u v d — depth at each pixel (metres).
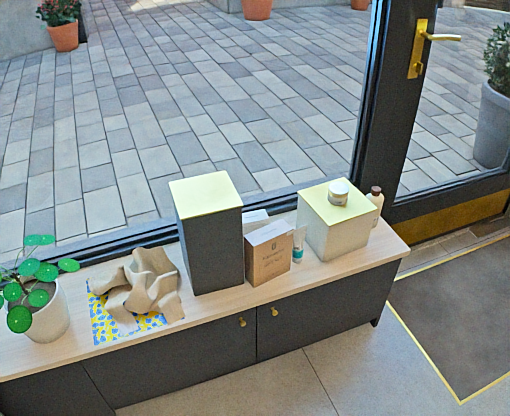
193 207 0.976
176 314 1.102
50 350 1.045
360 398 1.395
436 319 1.611
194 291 1.142
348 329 1.598
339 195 1.157
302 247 1.204
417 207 1.708
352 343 1.559
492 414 1.299
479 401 1.343
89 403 1.251
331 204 1.189
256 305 1.163
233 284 1.172
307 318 1.358
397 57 1.140
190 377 1.349
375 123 1.288
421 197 1.680
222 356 1.328
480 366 1.440
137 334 1.079
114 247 1.276
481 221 2.010
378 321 1.584
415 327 1.590
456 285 1.733
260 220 1.181
